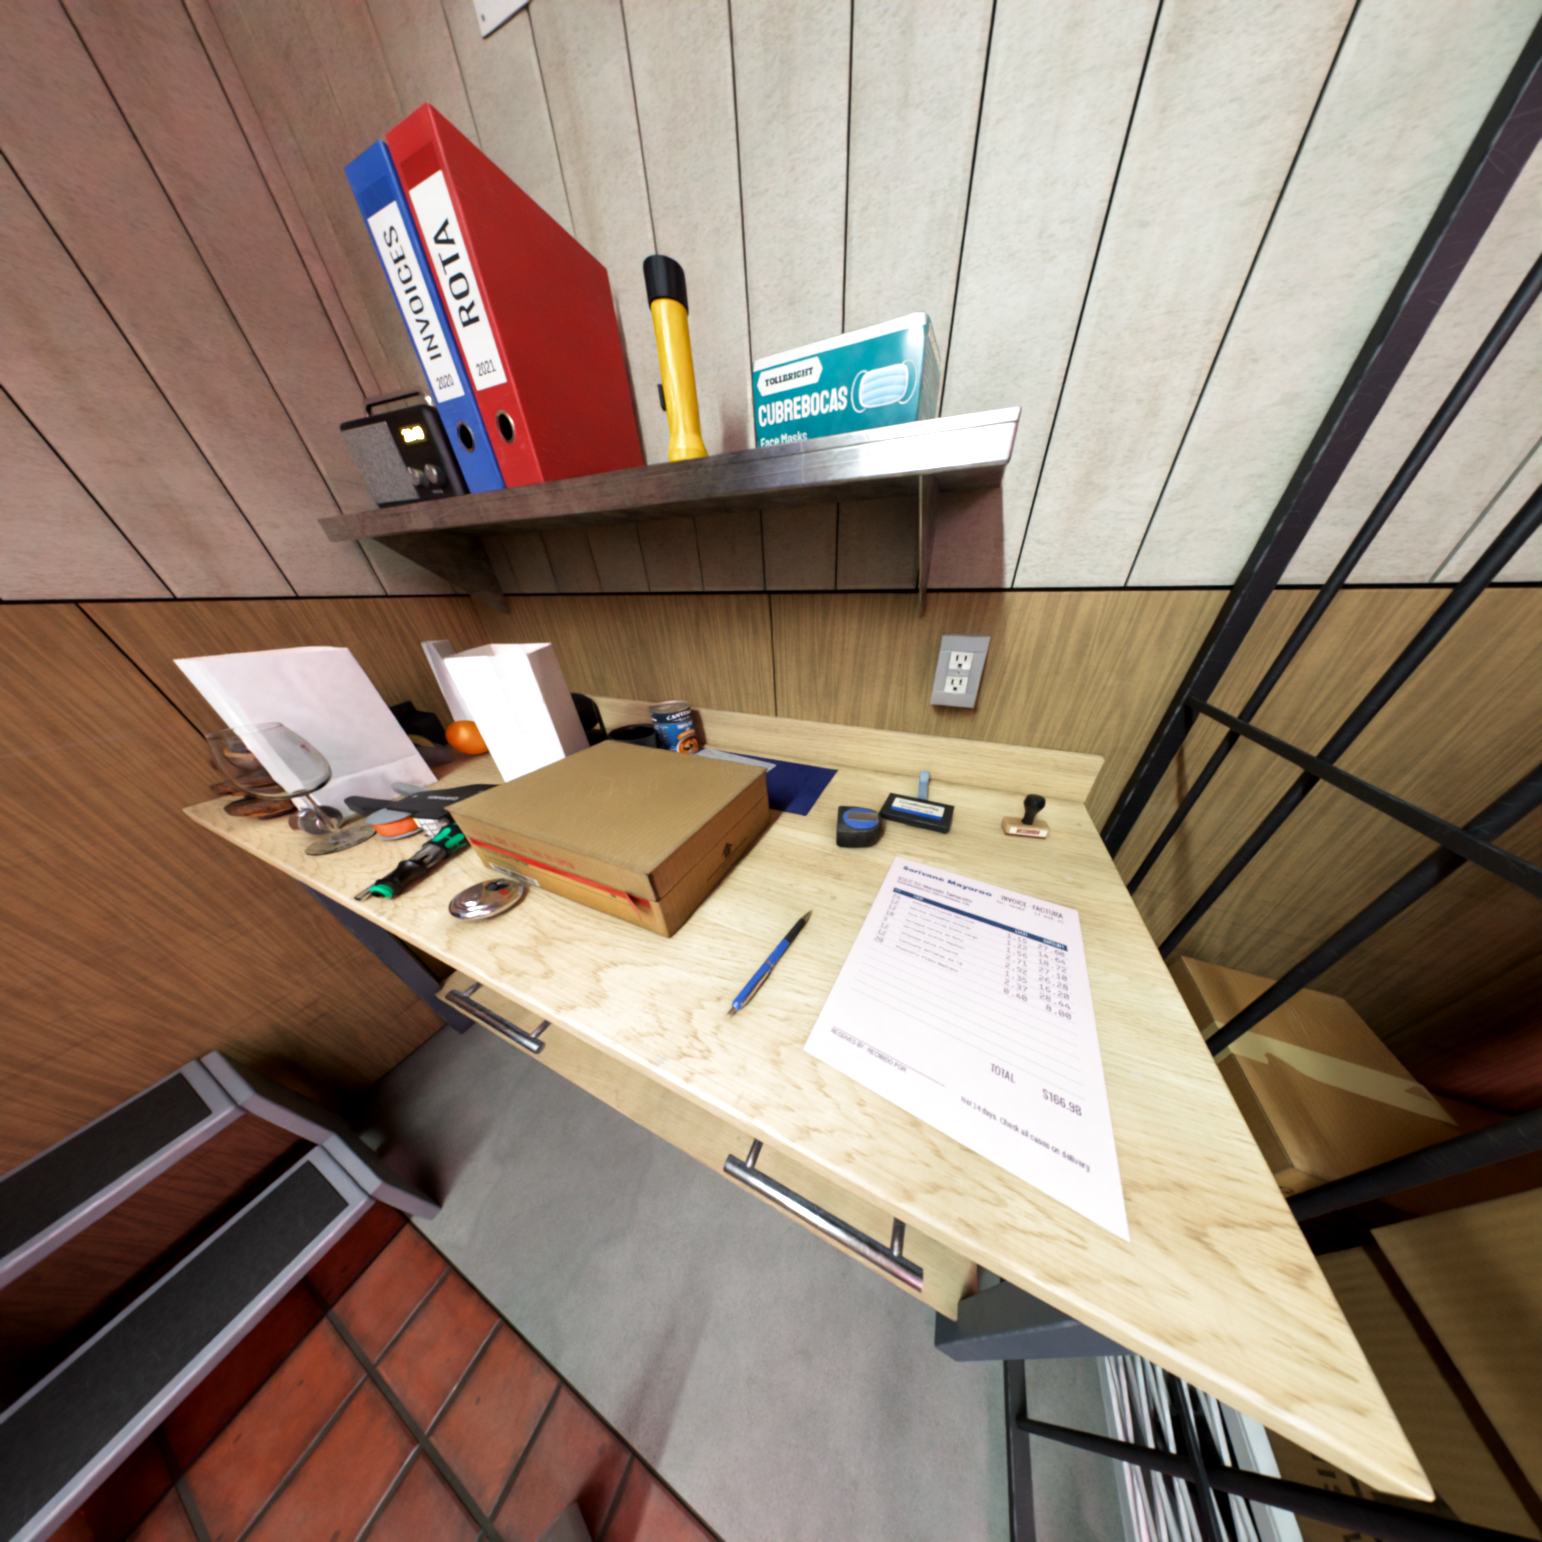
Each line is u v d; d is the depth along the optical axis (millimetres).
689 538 680
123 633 583
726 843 464
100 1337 542
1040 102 348
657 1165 842
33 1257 493
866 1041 300
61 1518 443
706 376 549
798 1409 590
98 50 497
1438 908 535
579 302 492
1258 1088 482
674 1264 718
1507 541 230
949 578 560
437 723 886
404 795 645
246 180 604
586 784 493
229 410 628
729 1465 553
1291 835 558
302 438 700
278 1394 606
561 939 393
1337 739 304
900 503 537
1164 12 309
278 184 630
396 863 507
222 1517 525
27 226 480
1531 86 261
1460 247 295
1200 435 407
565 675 992
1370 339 337
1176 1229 211
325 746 579
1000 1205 220
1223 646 461
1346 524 400
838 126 396
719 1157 714
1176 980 651
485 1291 693
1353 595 422
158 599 607
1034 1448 561
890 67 368
